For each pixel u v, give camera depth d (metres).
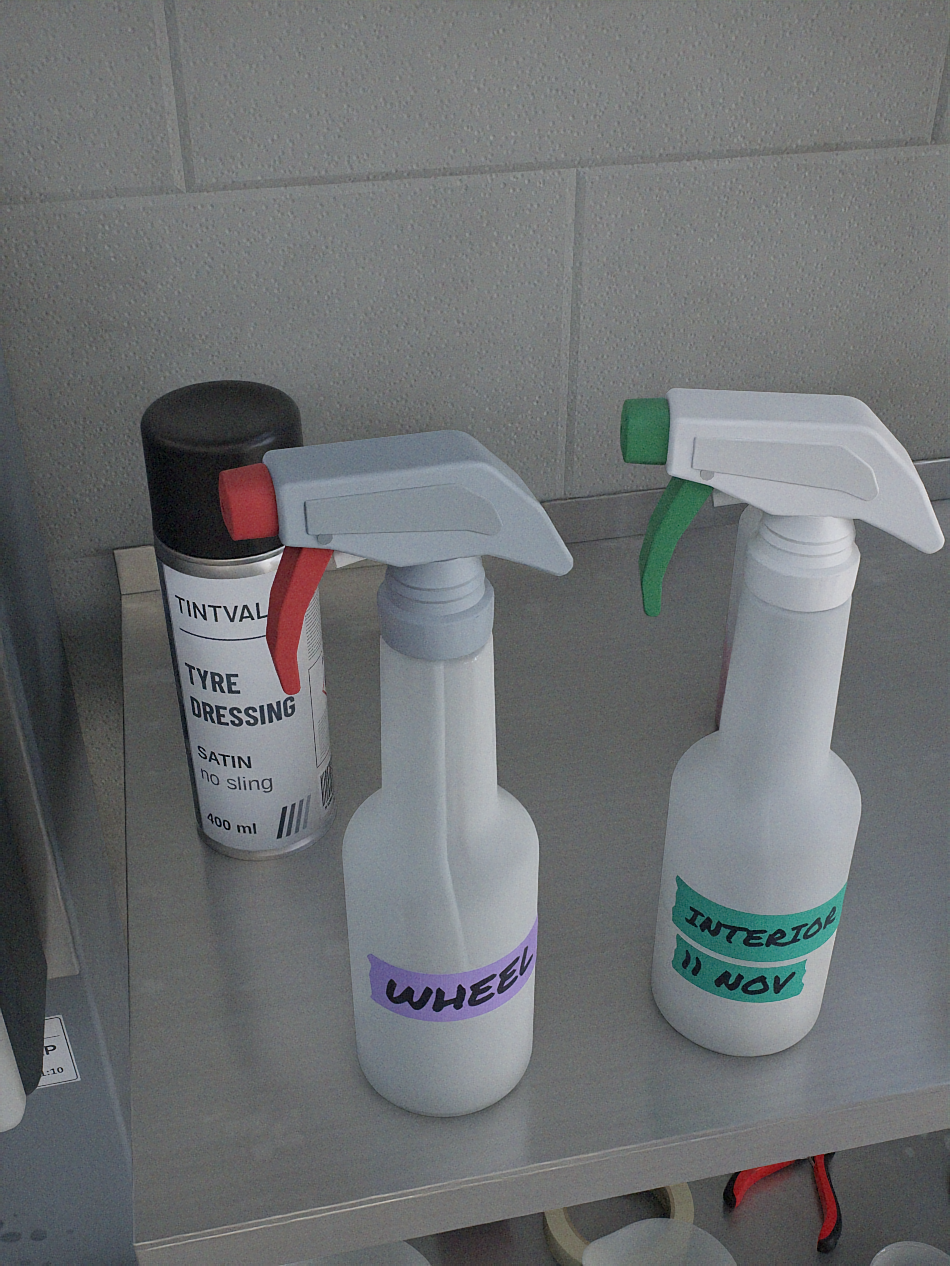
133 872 0.621
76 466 0.766
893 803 0.660
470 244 0.745
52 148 0.671
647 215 0.757
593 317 0.784
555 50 0.697
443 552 0.401
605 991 0.566
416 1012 0.480
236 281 0.728
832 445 0.411
